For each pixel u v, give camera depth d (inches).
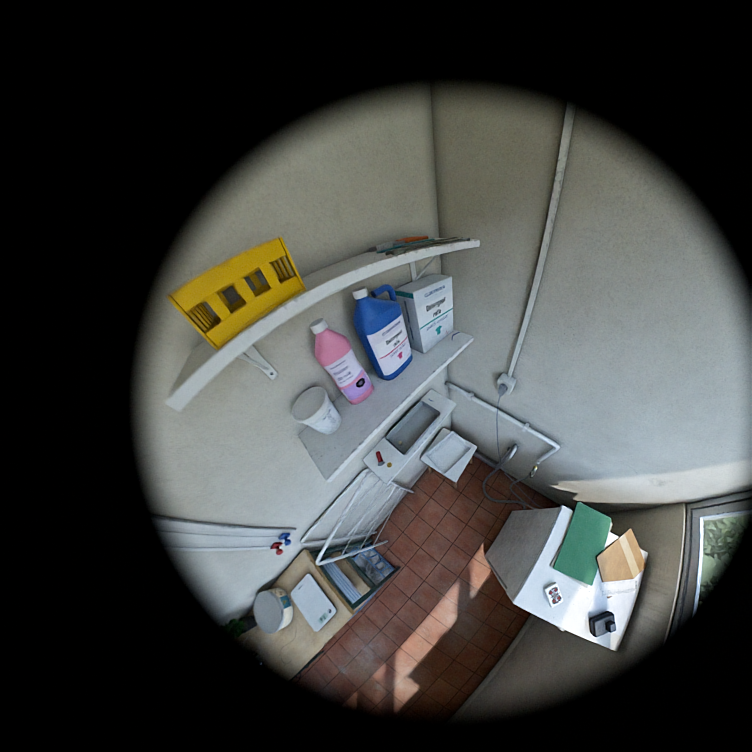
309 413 12.44
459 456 47.23
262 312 5.07
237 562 10.60
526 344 22.06
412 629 30.43
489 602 35.33
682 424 12.33
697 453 11.89
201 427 6.79
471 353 30.14
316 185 6.09
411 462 46.99
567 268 12.63
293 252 7.95
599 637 10.94
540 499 53.60
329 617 14.71
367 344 15.17
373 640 27.15
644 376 13.59
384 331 14.94
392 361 17.78
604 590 15.34
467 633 29.69
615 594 14.42
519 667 18.17
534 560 21.17
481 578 40.08
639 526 23.18
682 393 11.01
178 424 5.22
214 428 7.74
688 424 11.71
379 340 15.03
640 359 13.00
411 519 51.80
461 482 59.14
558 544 21.52
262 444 12.04
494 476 59.84
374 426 16.00
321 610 15.18
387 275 15.69
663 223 5.16
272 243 3.99
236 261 3.24
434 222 15.65
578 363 18.75
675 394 11.69
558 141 5.15
